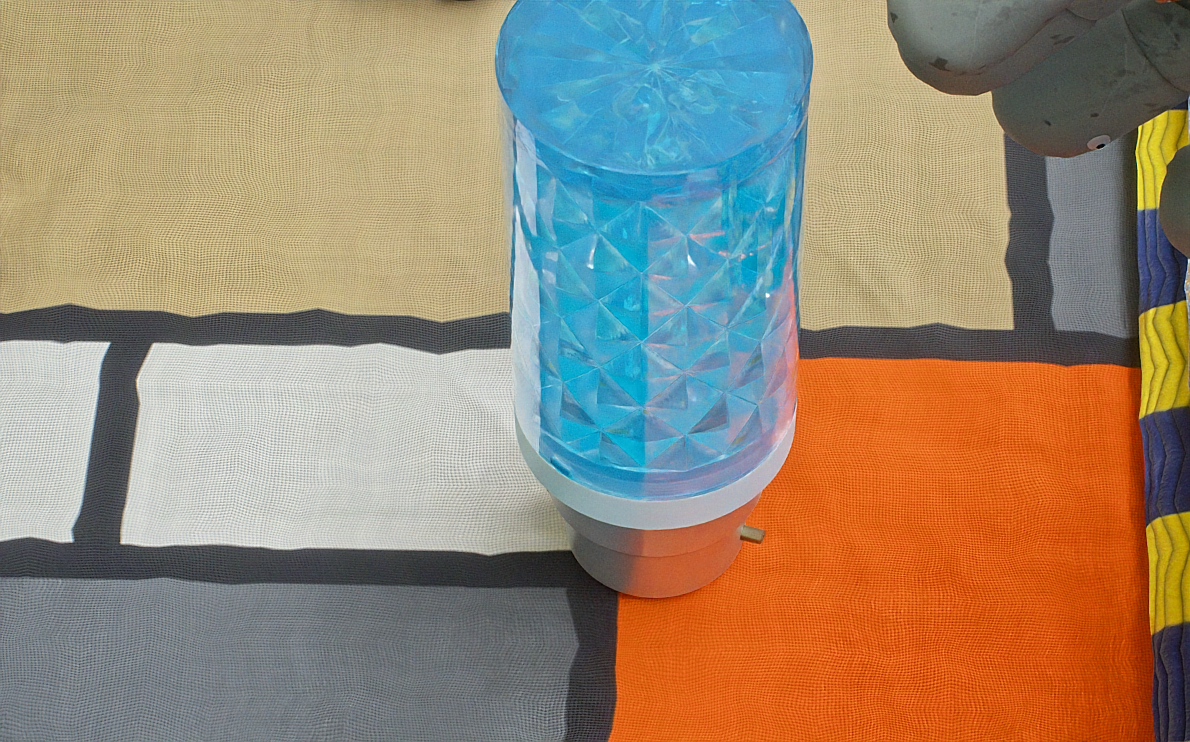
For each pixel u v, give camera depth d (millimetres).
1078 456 412
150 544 403
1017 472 411
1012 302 426
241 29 451
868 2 456
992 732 390
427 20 453
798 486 409
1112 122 345
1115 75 341
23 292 424
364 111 443
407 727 389
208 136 440
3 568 400
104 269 427
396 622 397
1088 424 415
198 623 396
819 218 434
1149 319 418
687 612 398
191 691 391
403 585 400
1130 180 438
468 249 430
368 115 443
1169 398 410
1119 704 392
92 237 430
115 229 431
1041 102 345
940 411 416
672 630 397
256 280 426
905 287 427
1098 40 341
